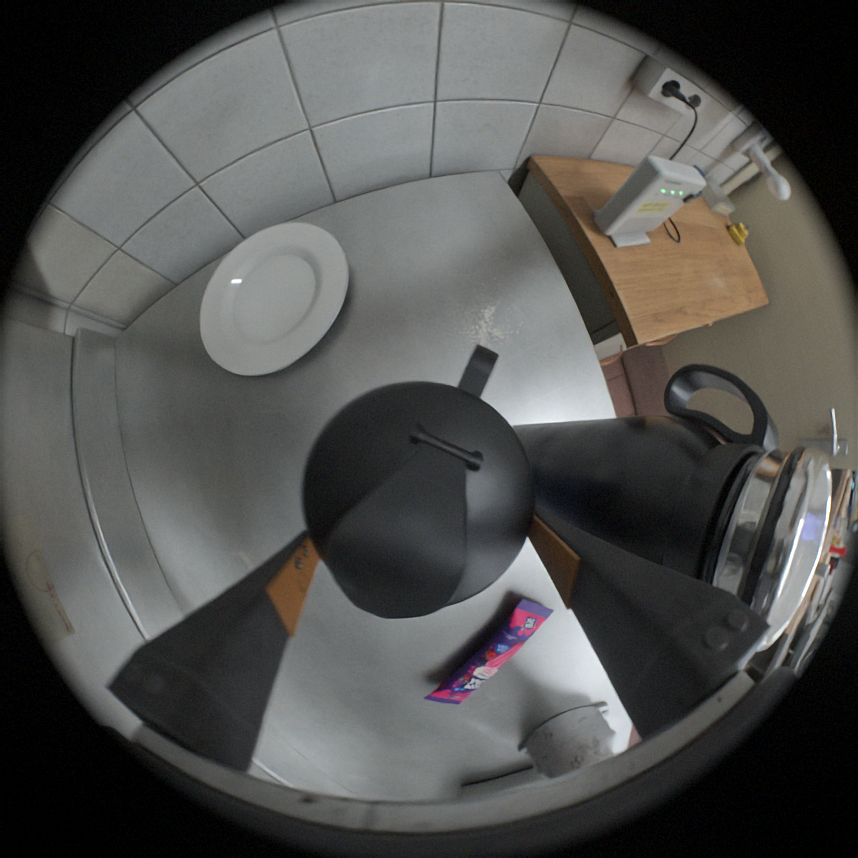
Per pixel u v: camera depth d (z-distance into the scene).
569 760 0.201
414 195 0.308
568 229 0.351
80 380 0.204
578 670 0.304
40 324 0.120
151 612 0.222
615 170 0.325
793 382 0.362
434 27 0.087
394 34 0.092
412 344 0.304
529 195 0.390
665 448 0.069
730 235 0.340
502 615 0.302
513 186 0.405
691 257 0.327
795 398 0.363
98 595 0.153
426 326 0.305
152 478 0.286
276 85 0.116
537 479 0.131
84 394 0.212
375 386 0.302
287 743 0.280
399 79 0.157
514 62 0.137
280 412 0.297
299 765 0.251
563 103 0.201
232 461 0.293
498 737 0.297
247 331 0.292
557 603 0.304
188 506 0.289
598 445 0.095
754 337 0.479
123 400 0.285
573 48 0.097
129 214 0.151
